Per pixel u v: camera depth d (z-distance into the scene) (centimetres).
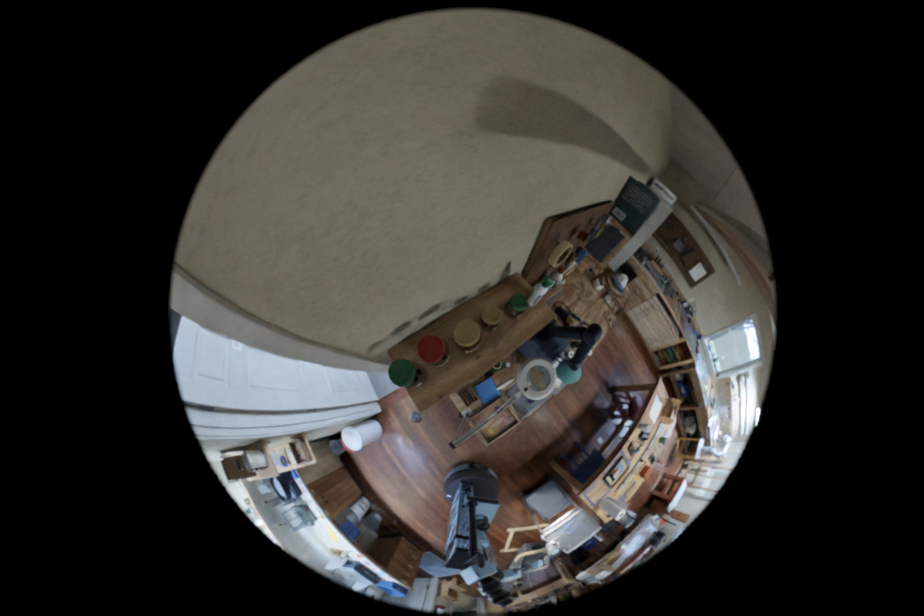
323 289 16.8
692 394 112.0
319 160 6.0
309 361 22.1
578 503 95.5
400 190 14.1
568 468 126.4
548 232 39.1
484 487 103.2
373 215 14.6
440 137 10.8
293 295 13.4
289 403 49.9
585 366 183.2
